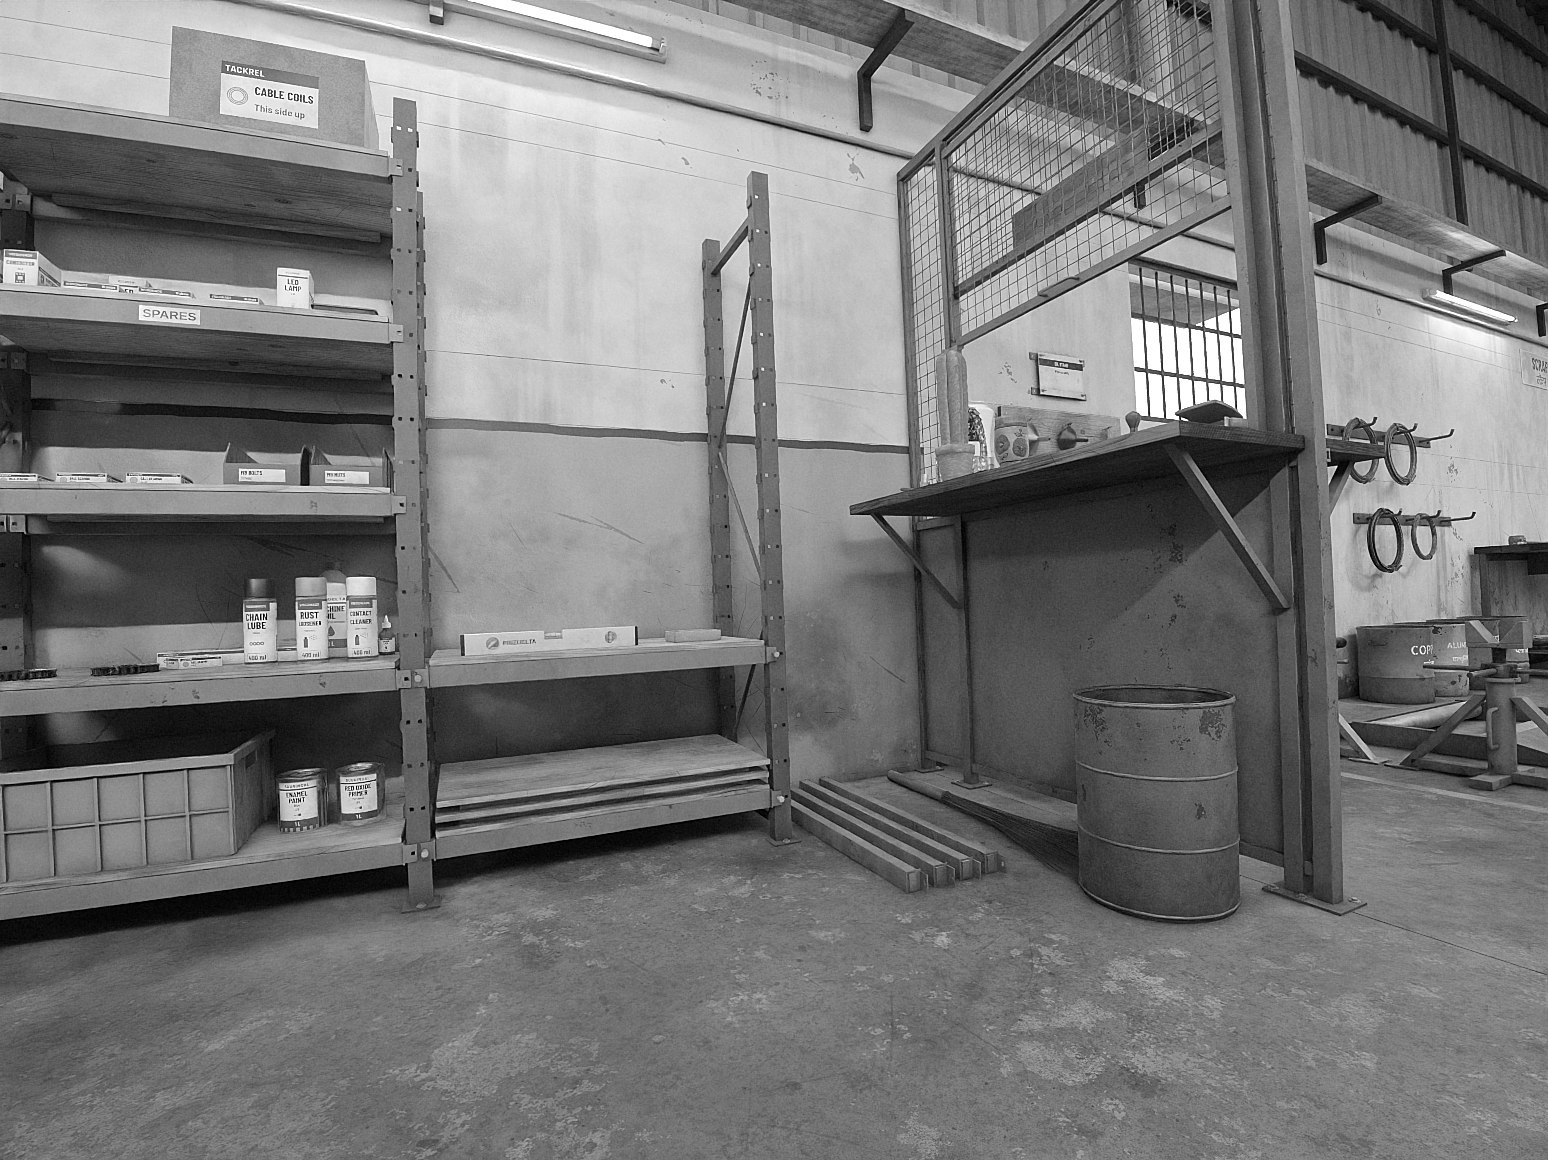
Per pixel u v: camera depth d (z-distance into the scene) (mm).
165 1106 936
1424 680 3592
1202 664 1692
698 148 2440
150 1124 900
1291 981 1158
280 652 1752
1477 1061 923
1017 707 2274
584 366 2263
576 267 2261
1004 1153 830
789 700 2517
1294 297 1455
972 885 1629
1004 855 1807
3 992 1226
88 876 1370
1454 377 4551
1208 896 1384
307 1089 977
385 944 1422
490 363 2149
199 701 1457
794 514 2546
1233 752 1429
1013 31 3388
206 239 1861
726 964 1313
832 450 2616
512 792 1703
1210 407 1447
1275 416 1502
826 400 2613
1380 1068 928
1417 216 3852
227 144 1500
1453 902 1396
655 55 2356
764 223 2013
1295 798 1482
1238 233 1526
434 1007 1189
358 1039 1098
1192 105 3944
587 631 1884
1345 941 1276
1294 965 1207
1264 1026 1043
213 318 1485
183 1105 939
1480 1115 825
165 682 1434
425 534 2010
